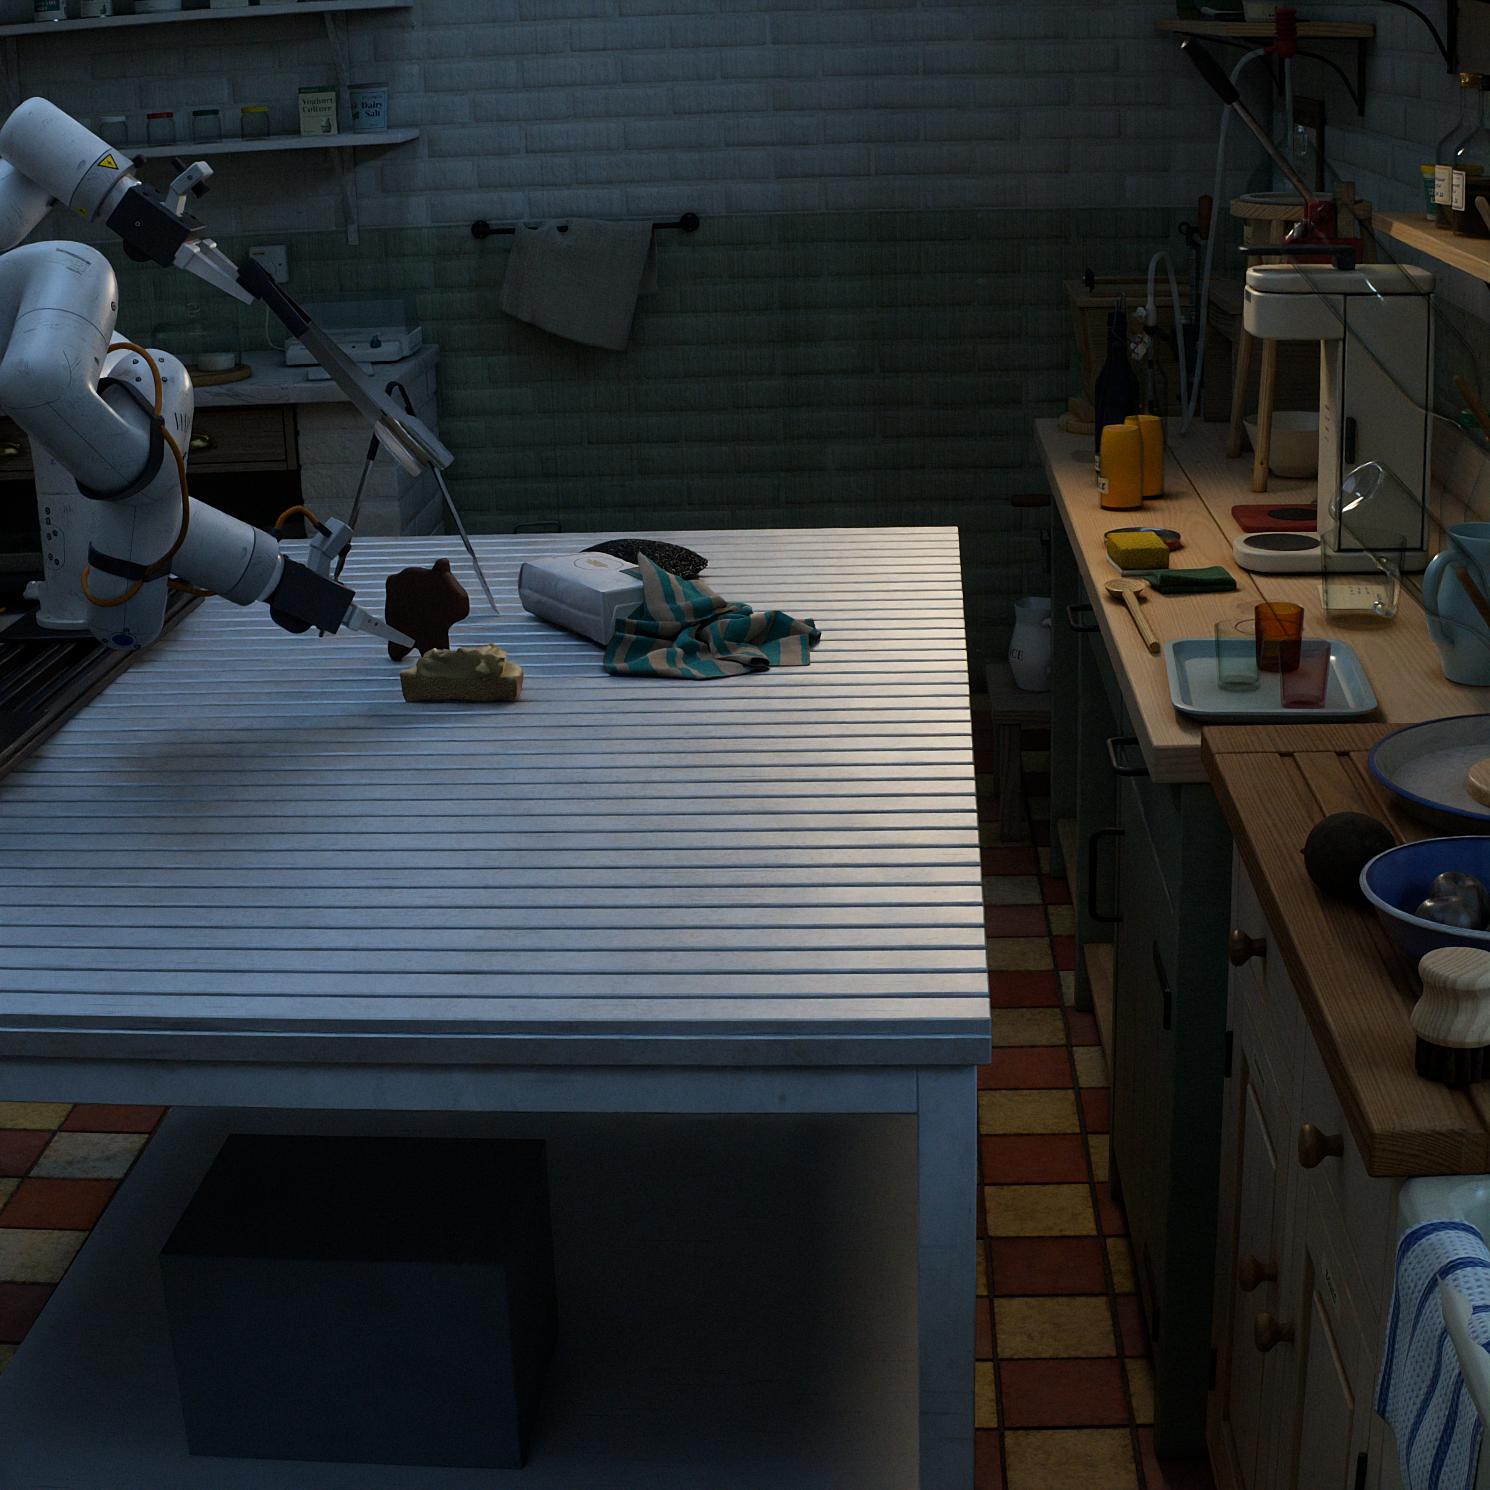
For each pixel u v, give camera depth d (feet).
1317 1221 6.238
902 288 17.910
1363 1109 5.055
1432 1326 4.537
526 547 10.440
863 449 18.279
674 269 17.957
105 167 7.669
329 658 8.782
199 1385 7.583
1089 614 11.717
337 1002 5.705
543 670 8.499
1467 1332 4.381
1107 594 9.979
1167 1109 8.495
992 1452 8.908
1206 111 17.409
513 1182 7.895
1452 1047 5.107
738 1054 5.564
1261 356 12.833
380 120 17.263
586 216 17.878
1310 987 5.712
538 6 17.436
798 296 17.969
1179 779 8.009
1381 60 13.405
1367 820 6.167
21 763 7.629
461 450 18.444
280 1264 7.424
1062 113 17.471
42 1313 8.561
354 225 17.953
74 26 16.914
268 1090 5.713
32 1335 8.408
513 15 17.465
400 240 17.992
